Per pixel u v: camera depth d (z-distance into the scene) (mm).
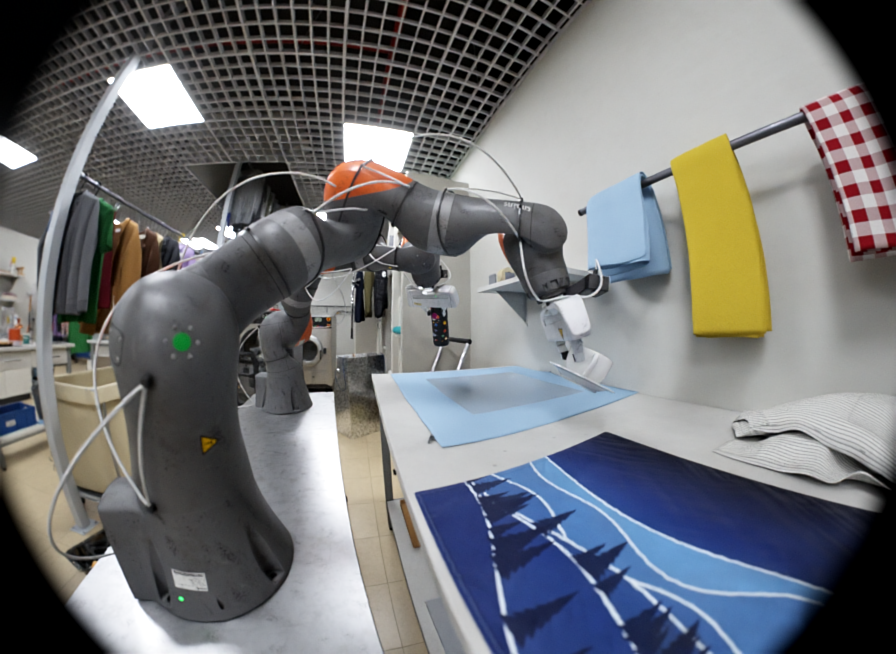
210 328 192
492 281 1258
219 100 1003
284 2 769
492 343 1623
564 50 809
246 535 192
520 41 1114
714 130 366
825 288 183
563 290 455
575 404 625
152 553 107
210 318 195
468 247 472
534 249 430
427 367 1812
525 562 163
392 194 420
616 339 770
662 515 176
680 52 357
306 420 826
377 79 1668
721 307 352
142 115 772
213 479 180
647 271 589
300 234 325
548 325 511
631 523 181
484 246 1744
